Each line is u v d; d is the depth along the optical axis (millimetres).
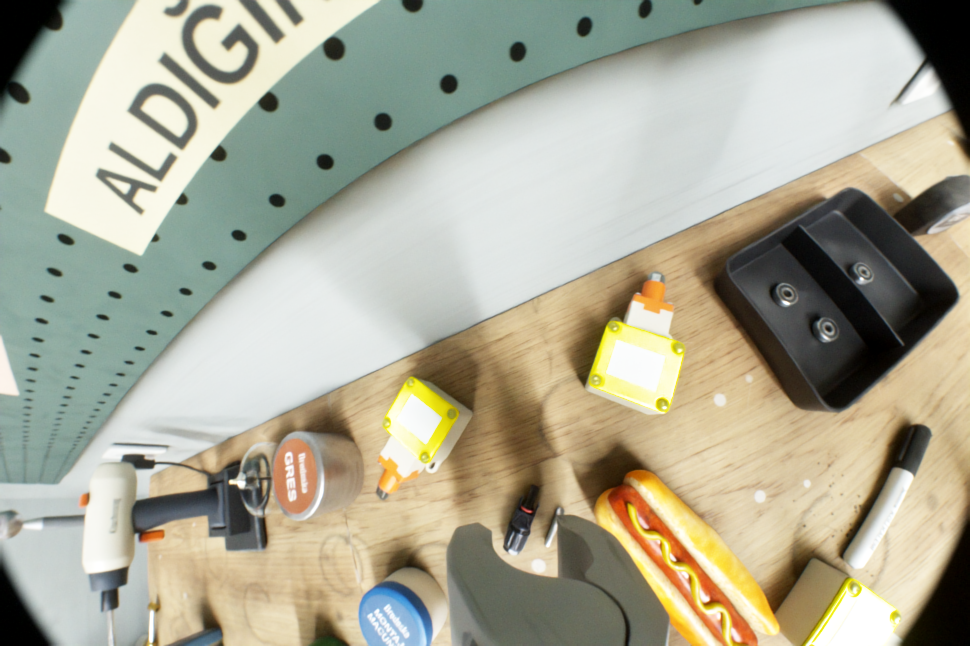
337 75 58
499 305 262
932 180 126
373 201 123
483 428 238
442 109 76
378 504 244
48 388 96
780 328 171
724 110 118
